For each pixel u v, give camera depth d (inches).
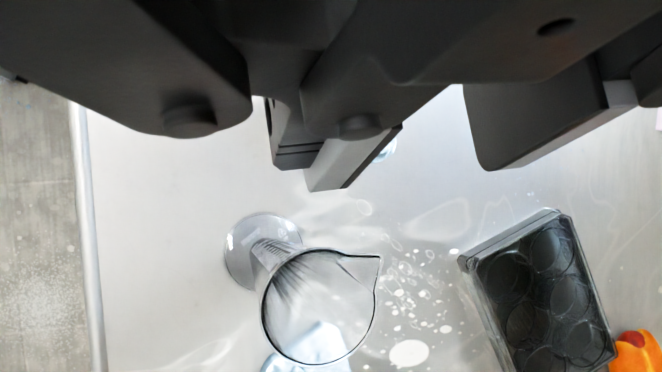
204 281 14.67
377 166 15.74
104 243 13.92
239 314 15.00
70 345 47.27
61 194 46.13
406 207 16.09
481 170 16.65
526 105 3.84
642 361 17.47
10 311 45.74
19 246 45.54
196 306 14.67
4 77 41.10
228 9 2.07
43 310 46.44
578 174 17.60
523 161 4.22
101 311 14.01
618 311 18.49
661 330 19.10
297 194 15.17
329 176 3.69
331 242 15.55
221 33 2.04
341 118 2.47
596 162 17.75
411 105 2.46
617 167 18.00
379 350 16.22
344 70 2.06
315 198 15.32
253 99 14.64
